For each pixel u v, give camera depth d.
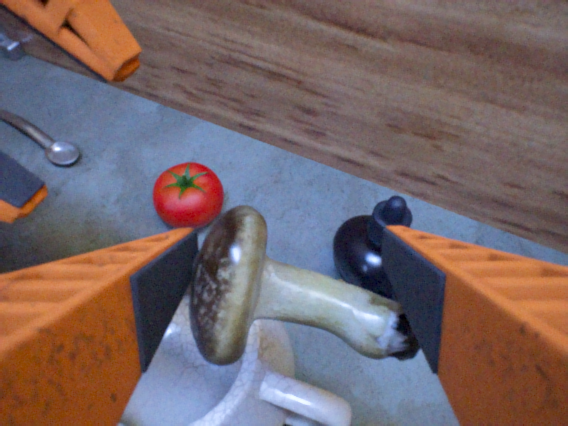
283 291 0.096
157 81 0.427
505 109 0.275
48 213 0.353
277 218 0.354
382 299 0.099
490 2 0.235
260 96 0.373
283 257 0.329
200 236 0.341
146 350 0.072
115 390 0.062
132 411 0.249
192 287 0.093
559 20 0.226
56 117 0.435
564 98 0.253
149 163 0.394
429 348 0.071
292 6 0.295
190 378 0.262
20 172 0.086
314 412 0.190
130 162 0.394
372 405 0.260
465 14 0.245
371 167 0.370
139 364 0.071
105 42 0.063
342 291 0.099
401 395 0.264
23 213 0.082
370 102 0.321
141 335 0.070
